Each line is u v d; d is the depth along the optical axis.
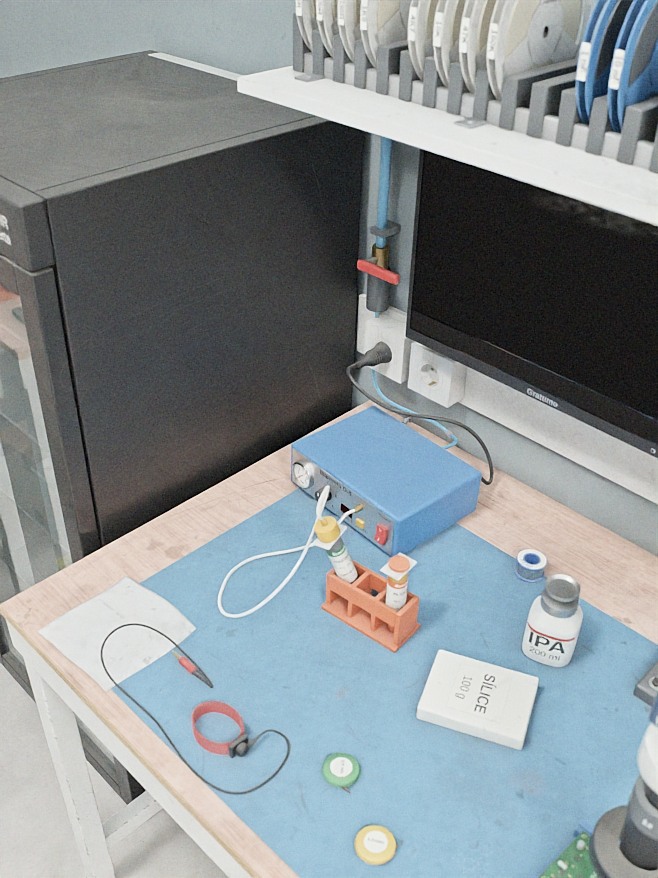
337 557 1.161
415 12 0.957
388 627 1.187
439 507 1.312
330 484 1.350
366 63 1.057
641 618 1.227
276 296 1.392
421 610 1.228
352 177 1.398
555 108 0.929
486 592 1.259
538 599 1.154
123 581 1.259
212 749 1.032
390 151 1.339
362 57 1.053
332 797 0.994
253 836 0.955
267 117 1.313
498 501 1.425
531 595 1.256
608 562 1.316
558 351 1.182
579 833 0.945
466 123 0.962
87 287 1.131
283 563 1.297
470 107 0.980
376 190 1.432
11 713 2.000
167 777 1.010
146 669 1.133
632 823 0.801
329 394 1.603
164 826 1.790
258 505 1.403
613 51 0.868
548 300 1.160
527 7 0.916
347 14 1.029
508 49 0.924
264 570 1.284
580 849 0.926
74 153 1.166
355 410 1.625
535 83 0.909
